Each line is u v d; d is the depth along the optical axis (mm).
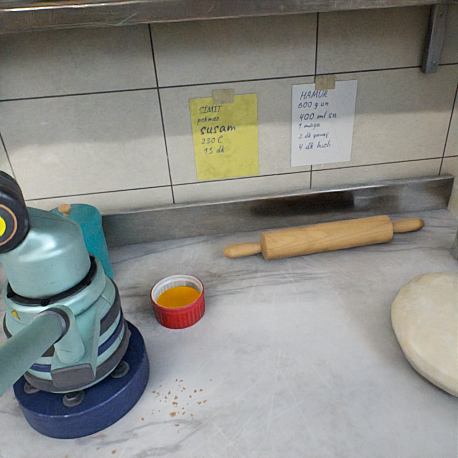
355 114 860
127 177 860
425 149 922
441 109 880
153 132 821
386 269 799
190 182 884
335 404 561
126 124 806
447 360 542
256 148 865
